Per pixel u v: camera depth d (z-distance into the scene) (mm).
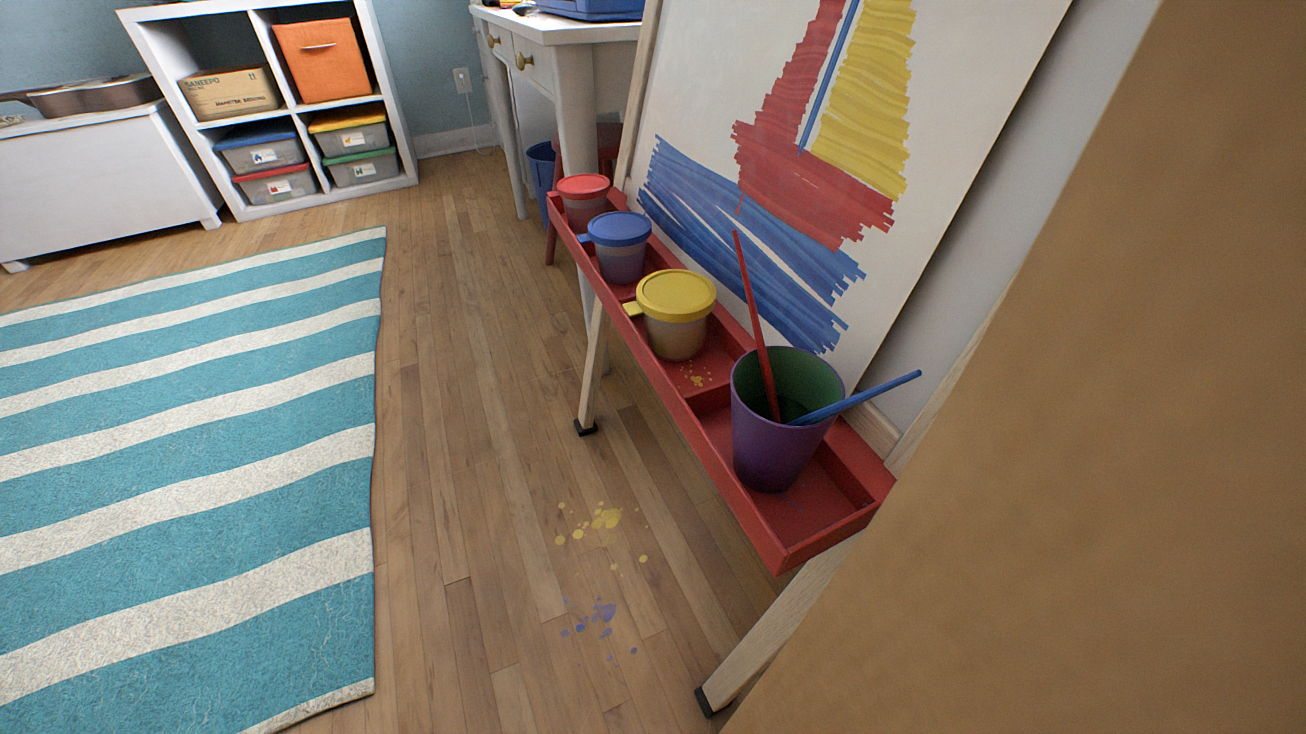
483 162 2180
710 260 462
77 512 760
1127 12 174
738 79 399
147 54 1317
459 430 952
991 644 89
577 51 633
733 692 522
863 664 139
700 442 338
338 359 1097
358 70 1645
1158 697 60
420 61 2010
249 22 1648
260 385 1029
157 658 592
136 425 925
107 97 1354
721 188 436
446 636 652
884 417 318
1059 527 70
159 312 1254
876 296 299
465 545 763
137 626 623
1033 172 218
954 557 94
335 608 662
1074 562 69
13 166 1299
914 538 104
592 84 671
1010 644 84
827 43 310
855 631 138
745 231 411
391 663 618
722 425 374
